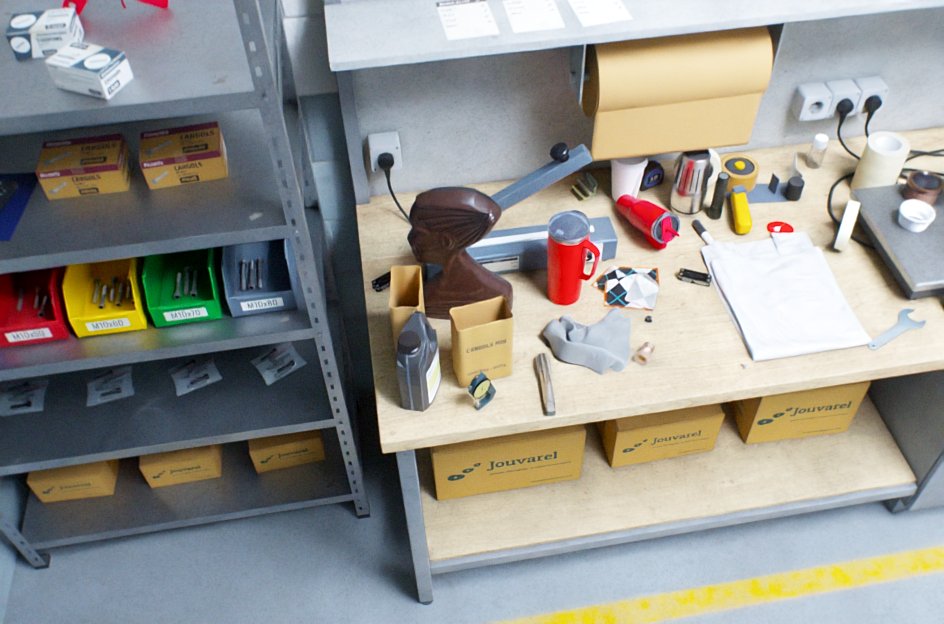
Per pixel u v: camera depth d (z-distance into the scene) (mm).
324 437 2670
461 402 1828
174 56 1608
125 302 2050
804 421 2476
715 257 2081
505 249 2030
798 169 2316
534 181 1912
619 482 2450
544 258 2051
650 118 1953
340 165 2228
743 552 2544
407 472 1941
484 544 2330
